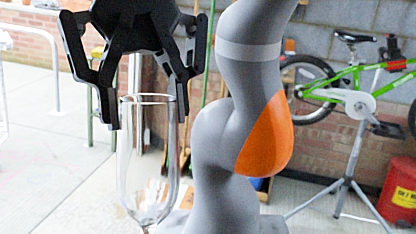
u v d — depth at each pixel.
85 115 3.692
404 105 2.608
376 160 2.796
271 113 0.772
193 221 0.949
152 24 0.337
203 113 0.865
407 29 2.434
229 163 0.834
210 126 0.835
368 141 2.758
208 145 0.843
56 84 3.535
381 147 2.752
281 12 0.694
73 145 3.119
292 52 2.504
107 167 2.865
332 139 2.816
